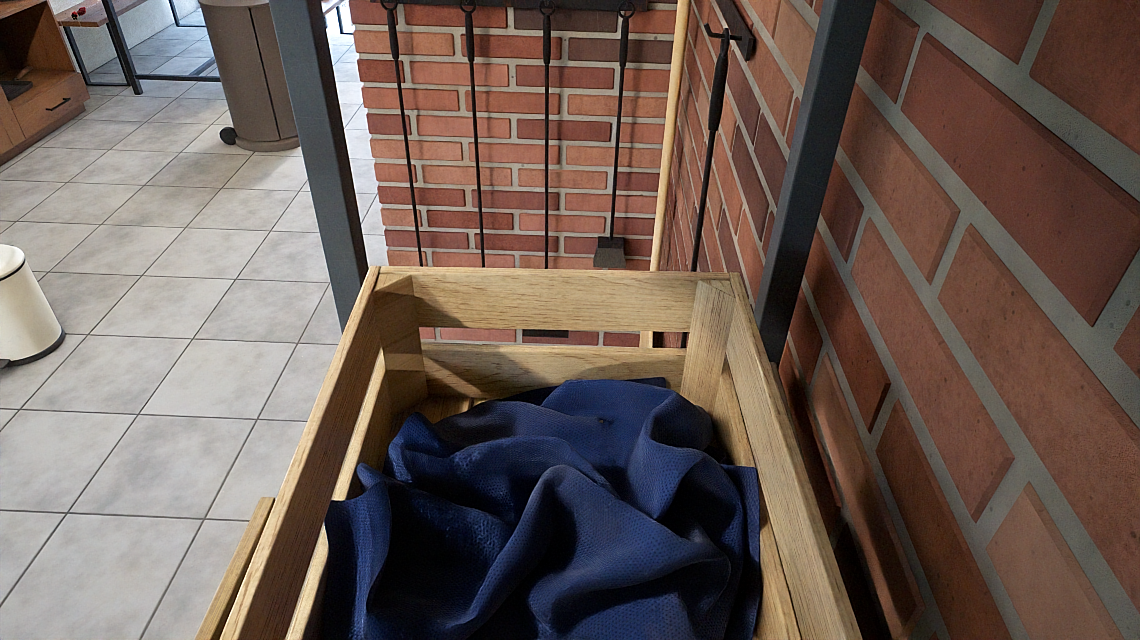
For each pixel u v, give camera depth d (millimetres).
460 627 413
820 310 664
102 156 3931
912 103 489
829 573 363
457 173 1927
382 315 570
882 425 526
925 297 468
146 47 5431
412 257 2096
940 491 438
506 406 592
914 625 464
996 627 372
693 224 1455
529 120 1830
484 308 594
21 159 3880
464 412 614
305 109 579
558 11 1666
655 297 587
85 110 4429
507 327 606
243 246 3235
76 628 1800
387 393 608
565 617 442
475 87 1788
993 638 374
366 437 544
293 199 3596
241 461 2241
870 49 567
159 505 2102
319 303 2909
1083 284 316
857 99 592
